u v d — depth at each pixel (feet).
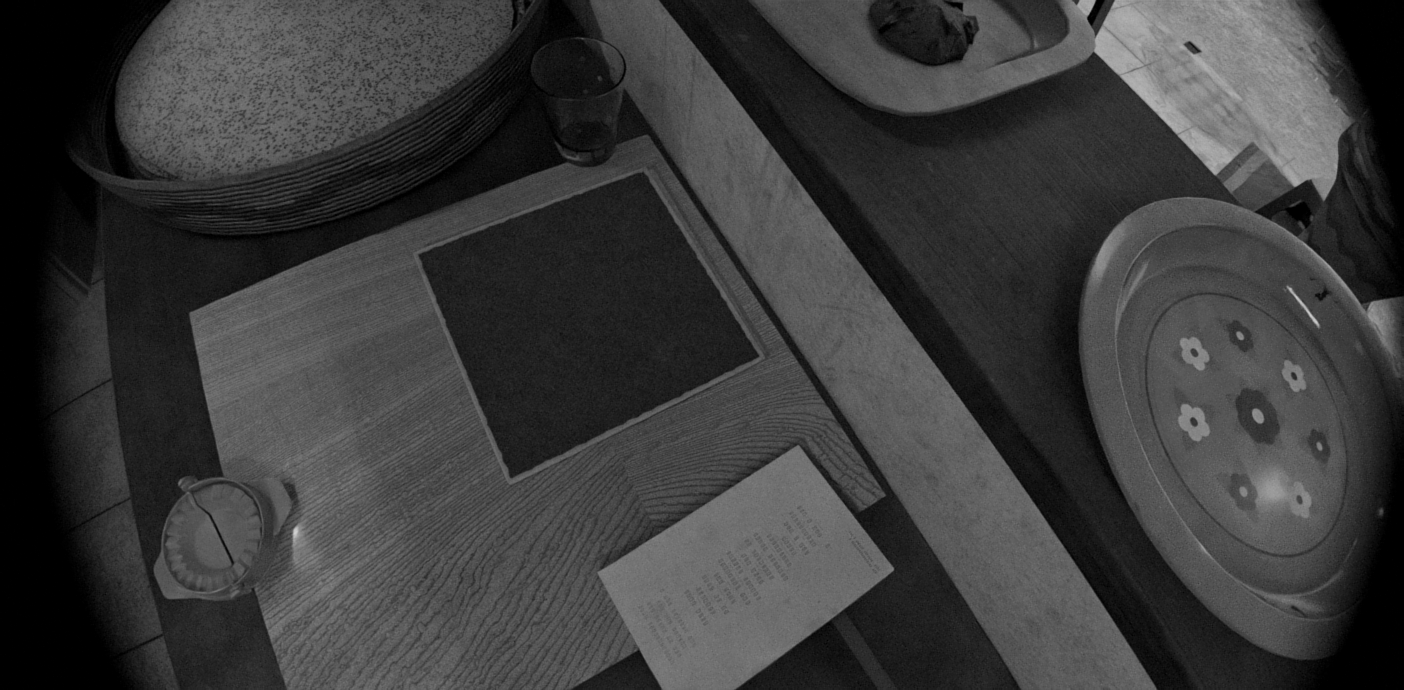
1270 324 1.060
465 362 1.723
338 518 1.510
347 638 1.393
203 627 1.347
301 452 1.566
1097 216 1.125
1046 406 0.934
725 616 1.460
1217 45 8.090
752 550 1.548
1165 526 0.783
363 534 1.502
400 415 1.646
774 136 1.189
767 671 1.489
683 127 1.970
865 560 1.542
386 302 1.783
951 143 1.155
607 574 1.504
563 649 1.452
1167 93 7.280
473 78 1.778
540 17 2.027
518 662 1.426
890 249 1.029
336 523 1.504
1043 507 0.940
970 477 1.376
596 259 1.918
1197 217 1.051
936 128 1.167
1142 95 7.167
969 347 0.963
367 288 1.795
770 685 1.476
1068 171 1.167
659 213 2.023
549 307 1.827
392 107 1.948
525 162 2.067
